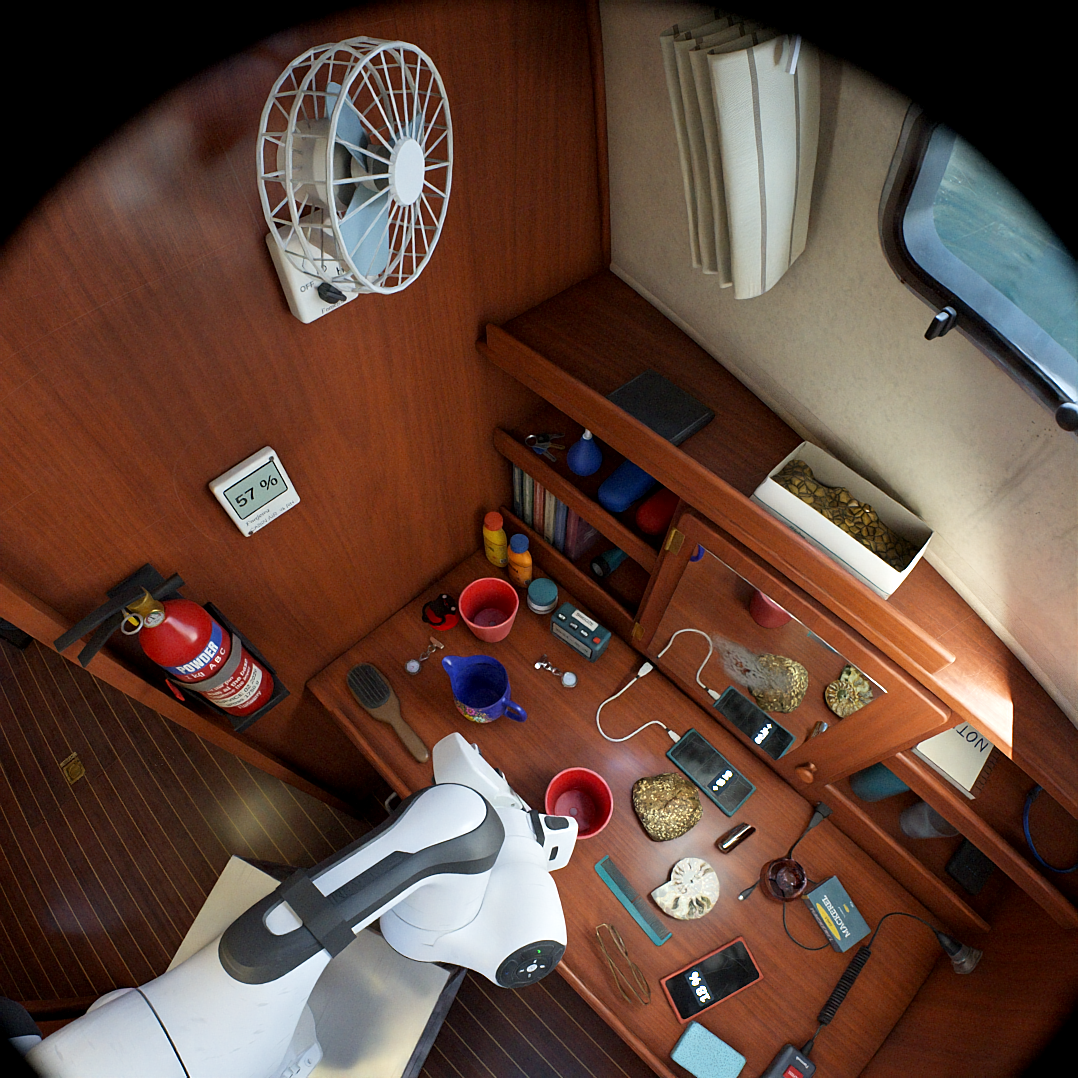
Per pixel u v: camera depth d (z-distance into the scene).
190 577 0.702
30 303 0.379
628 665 1.084
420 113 0.390
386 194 0.400
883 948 0.867
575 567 1.079
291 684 1.036
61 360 0.430
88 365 0.450
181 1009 0.344
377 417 0.752
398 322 0.669
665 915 0.895
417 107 0.405
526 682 1.067
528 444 0.978
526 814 0.653
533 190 0.663
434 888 0.485
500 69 0.513
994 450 0.469
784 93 0.332
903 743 0.685
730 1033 0.818
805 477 0.642
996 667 0.571
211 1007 0.350
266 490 0.677
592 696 1.056
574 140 0.646
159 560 0.649
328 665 1.080
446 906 0.497
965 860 0.864
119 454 0.528
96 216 0.372
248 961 0.365
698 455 0.691
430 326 0.708
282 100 0.406
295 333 0.582
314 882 0.425
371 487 0.837
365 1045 0.883
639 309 0.817
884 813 0.915
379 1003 0.913
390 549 0.976
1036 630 0.532
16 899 1.574
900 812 0.915
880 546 0.606
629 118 0.605
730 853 0.937
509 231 0.685
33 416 0.442
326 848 1.683
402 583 1.077
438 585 1.157
